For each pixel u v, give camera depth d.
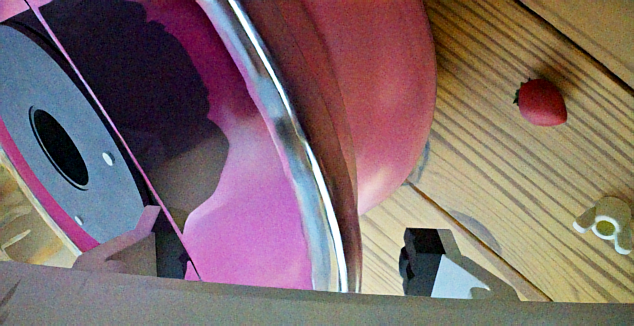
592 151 0.279
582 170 0.289
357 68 0.233
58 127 0.254
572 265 0.329
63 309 0.113
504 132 0.307
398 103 0.254
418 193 0.377
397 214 0.401
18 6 0.306
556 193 0.308
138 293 0.121
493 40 0.280
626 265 0.303
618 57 0.243
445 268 0.165
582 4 0.241
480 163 0.330
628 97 0.251
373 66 0.239
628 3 0.227
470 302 0.132
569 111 0.275
